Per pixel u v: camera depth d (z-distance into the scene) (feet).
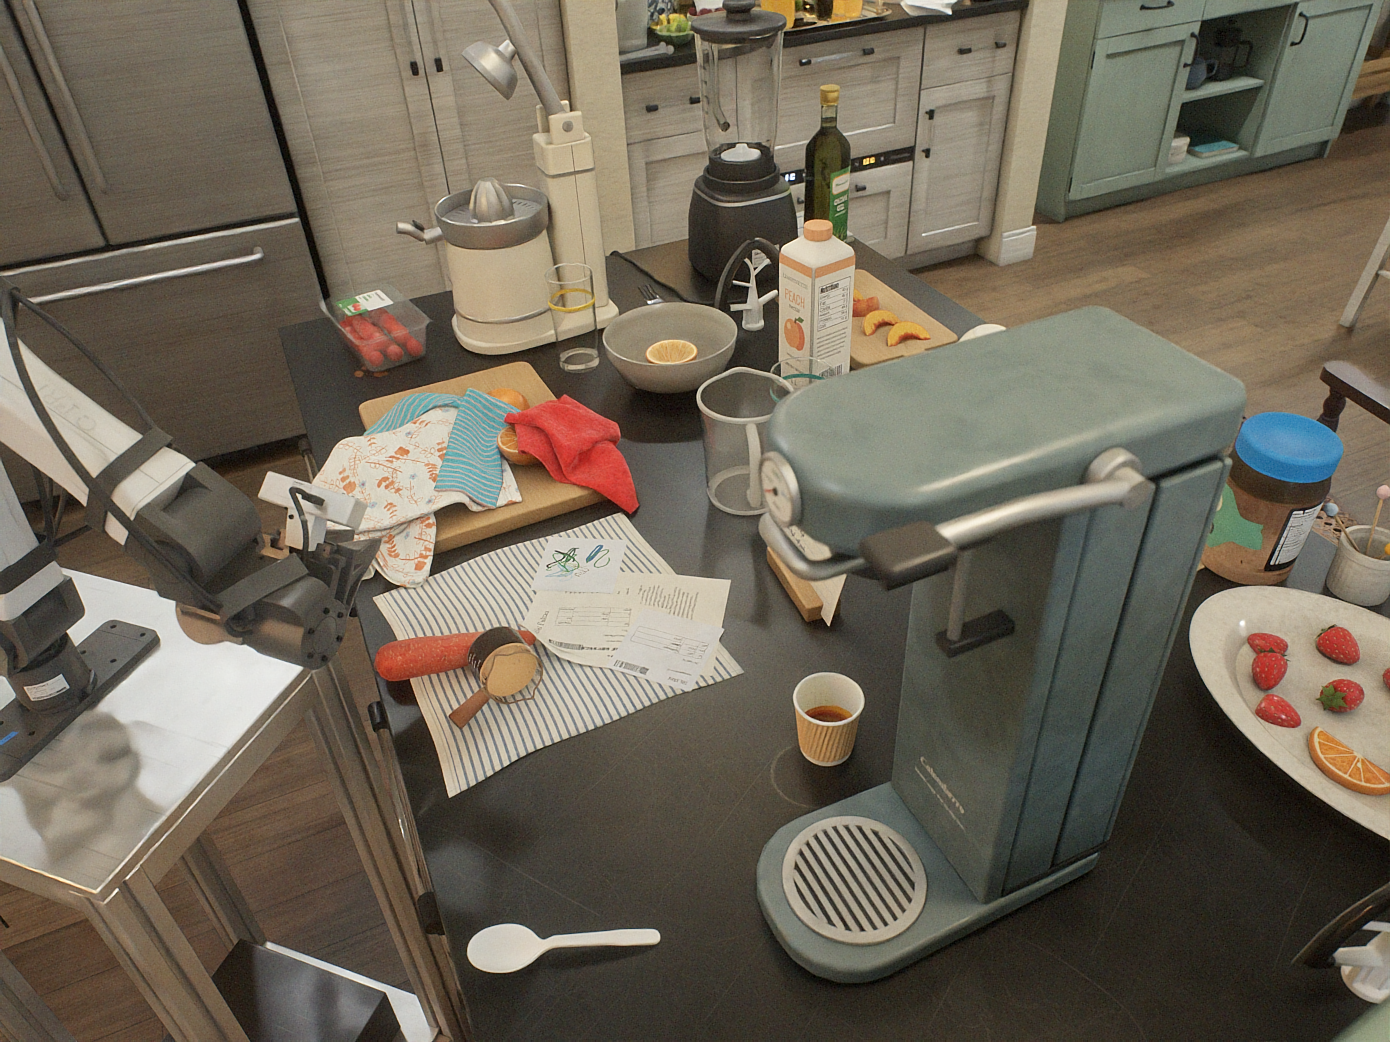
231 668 3.437
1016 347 1.986
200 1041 3.284
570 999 2.502
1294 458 3.251
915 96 11.263
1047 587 1.929
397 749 3.152
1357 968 2.405
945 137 11.742
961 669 2.312
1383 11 16.254
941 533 1.571
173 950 3.096
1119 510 1.868
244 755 3.243
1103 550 1.917
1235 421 1.867
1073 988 2.471
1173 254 12.880
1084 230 13.603
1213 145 14.674
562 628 3.536
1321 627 3.328
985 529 1.596
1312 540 3.746
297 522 2.923
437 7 8.840
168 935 3.063
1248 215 13.746
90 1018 5.646
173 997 3.131
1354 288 11.913
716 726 3.167
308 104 8.852
